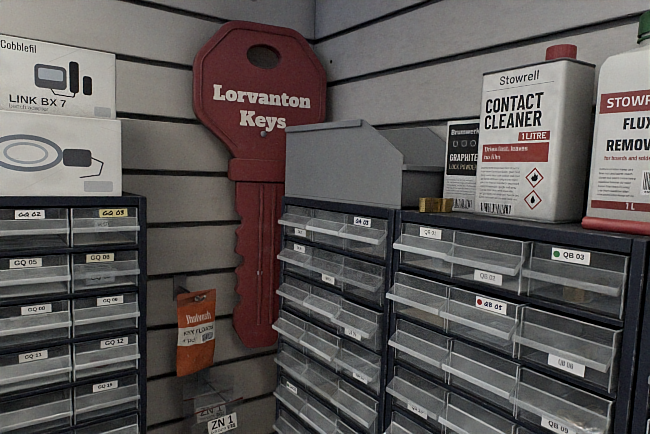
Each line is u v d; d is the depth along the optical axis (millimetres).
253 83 916
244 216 938
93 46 798
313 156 803
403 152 825
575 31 600
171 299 921
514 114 549
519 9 651
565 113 504
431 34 779
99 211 695
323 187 783
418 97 806
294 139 849
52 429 690
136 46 838
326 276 788
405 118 832
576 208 534
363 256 704
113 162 695
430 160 777
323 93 974
